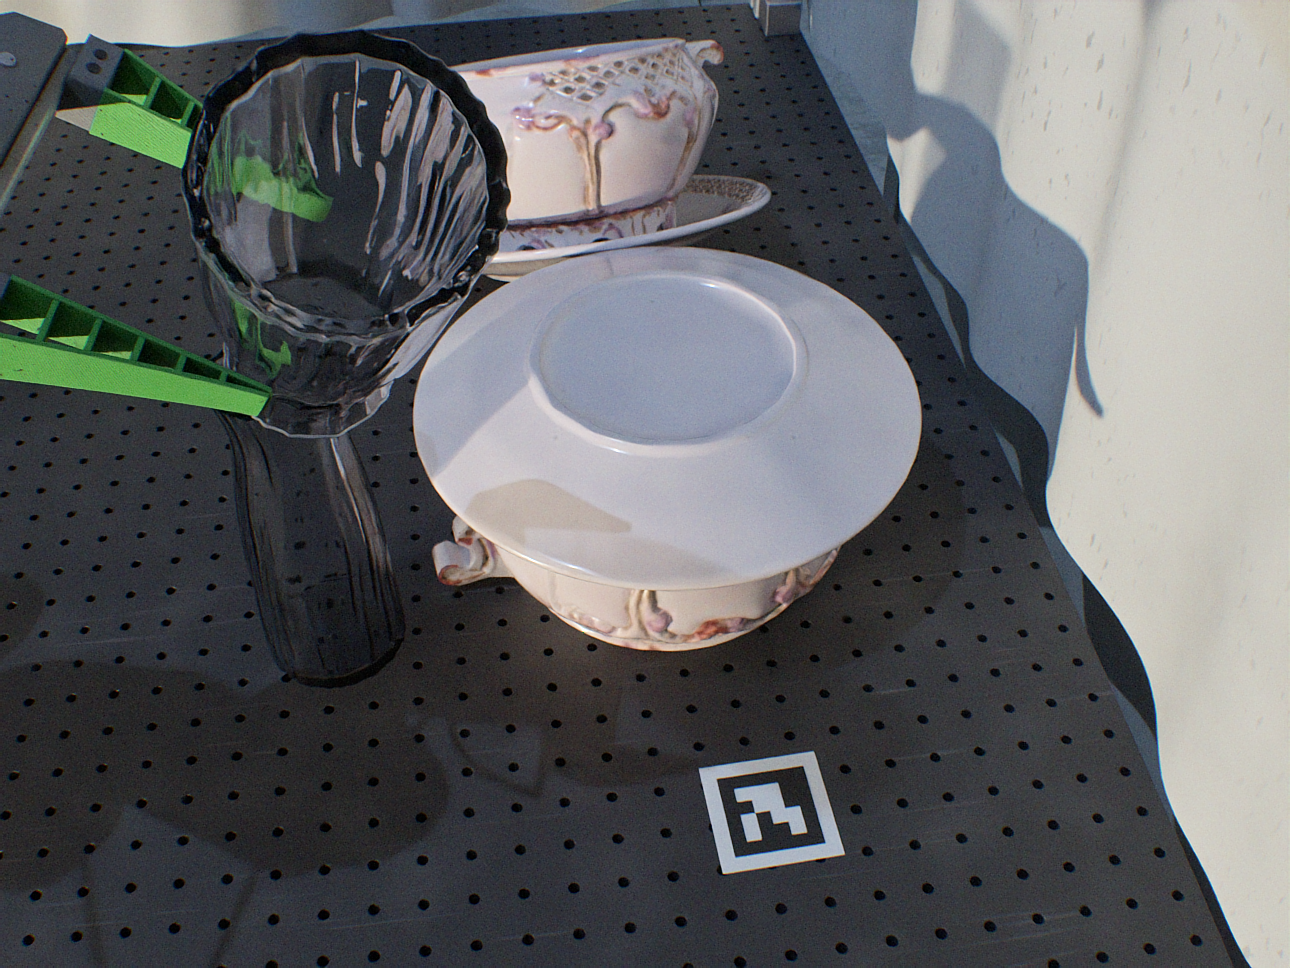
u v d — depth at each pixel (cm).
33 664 75.4
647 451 66.9
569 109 83.8
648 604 70.8
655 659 75.7
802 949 63.1
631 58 85.9
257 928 63.9
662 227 94.8
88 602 78.8
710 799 69.1
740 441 67.5
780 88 122.8
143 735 72.0
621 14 134.2
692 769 70.5
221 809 68.7
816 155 114.3
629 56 85.6
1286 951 58.9
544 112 83.9
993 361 92.1
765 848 67.0
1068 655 75.6
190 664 75.5
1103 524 76.9
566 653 76.1
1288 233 55.5
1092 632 101.5
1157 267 66.5
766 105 120.5
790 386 70.0
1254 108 57.1
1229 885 63.2
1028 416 114.1
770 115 119.2
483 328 76.3
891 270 102.2
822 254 103.7
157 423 90.2
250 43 130.9
